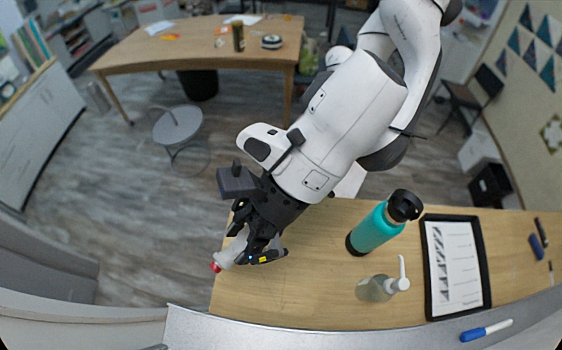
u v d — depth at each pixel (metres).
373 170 0.310
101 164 1.636
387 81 0.178
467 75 1.889
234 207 0.353
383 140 0.278
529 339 0.123
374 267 0.499
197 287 1.150
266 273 0.494
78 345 0.116
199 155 1.705
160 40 1.411
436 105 2.214
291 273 0.495
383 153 0.284
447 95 2.287
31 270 0.561
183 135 1.275
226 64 1.283
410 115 0.285
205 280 1.178
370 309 0.438
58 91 1.594
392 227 0.350
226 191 0.214
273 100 2.097
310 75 1.555
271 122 1.921
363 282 0.431
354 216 0.581
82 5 4.156
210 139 1.801
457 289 0.435
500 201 1.379
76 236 1.236
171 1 2.987
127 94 2.231
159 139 1.258
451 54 1.823
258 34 1.362
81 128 1.919
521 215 0.554
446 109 2.190
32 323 0.093
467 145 1.612
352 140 0.203
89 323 0.183
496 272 0.448
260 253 0.313
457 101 1.551
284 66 1.237
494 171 1.389
